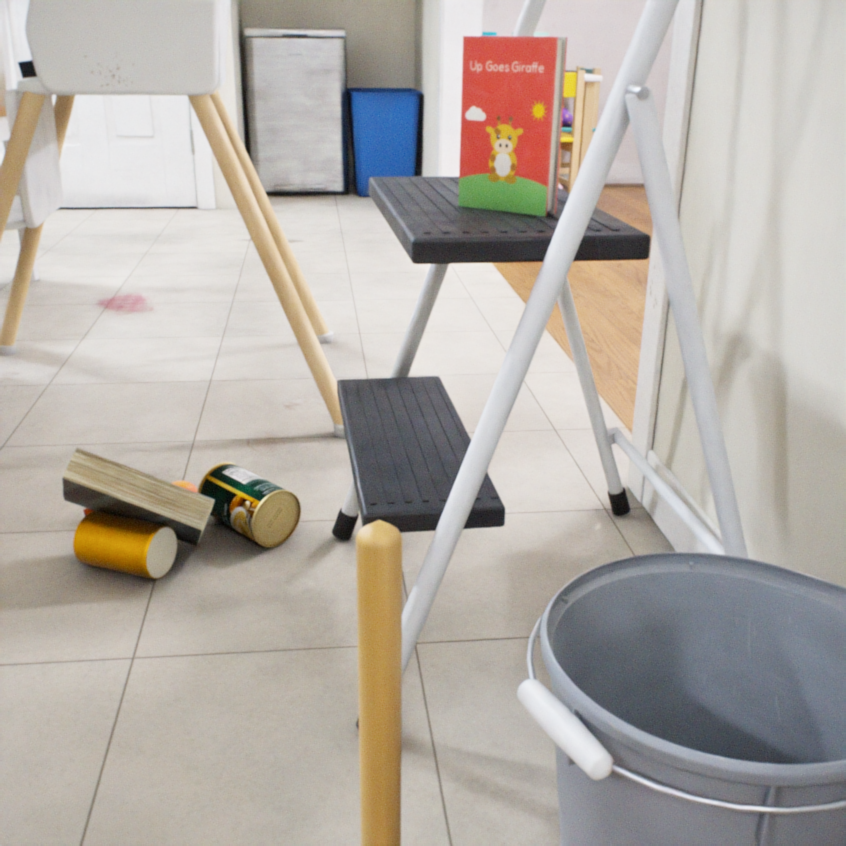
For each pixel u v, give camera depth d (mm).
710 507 1175
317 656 1050
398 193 986
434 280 1172
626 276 2755
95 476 1157
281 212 3698
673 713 800
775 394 999
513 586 1188
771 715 767
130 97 3582
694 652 783
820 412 911
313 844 806
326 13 4143
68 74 1445
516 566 1234
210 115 1508
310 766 892
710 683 788
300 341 1590
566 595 724
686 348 796
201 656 1048
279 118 3982
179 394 1812
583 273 2784
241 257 2939
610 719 578
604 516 1366
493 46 846
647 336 1347
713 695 789
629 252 801
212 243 3133
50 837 810
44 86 1448
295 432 1644
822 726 730
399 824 559
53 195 1717
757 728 778
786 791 552
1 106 2436
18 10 3435
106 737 926
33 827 820
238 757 902
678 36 1201
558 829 824
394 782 542
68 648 1059
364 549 484
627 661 779
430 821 831
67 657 1044
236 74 3712
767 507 1025
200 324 2253
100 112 3587
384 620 498
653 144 725
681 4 1188
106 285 2594
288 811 840
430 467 953
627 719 795
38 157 1614
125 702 975
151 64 1458
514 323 2288
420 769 889
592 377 1281
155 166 3680
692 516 1085
